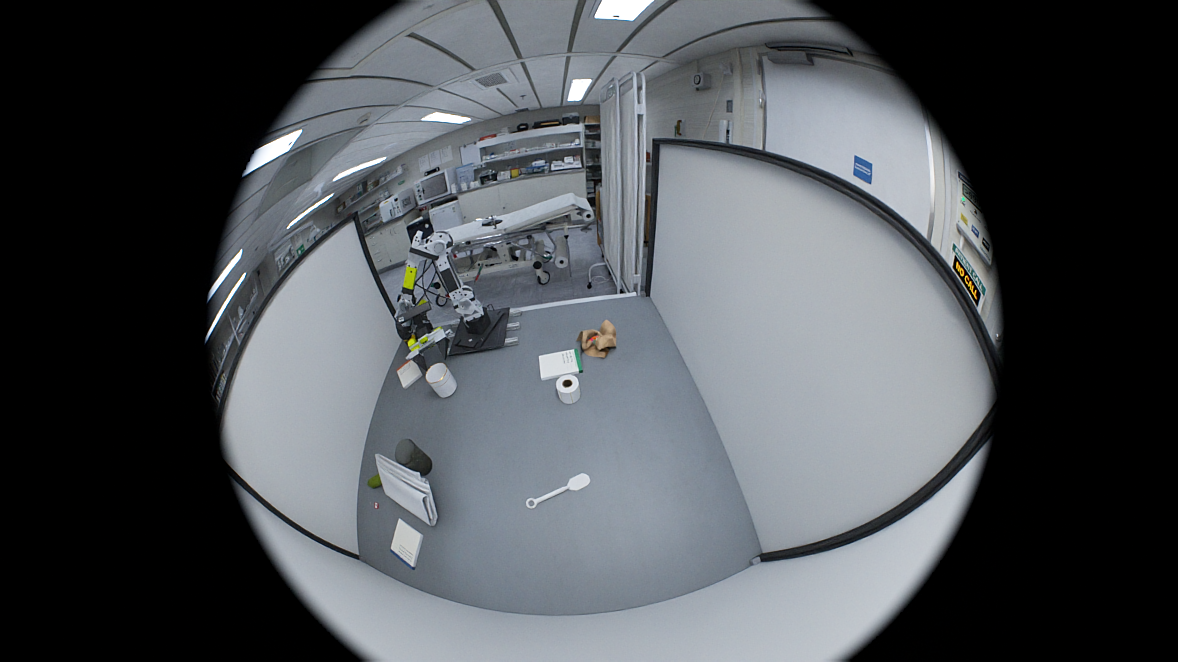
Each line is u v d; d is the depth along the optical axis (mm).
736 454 533
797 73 245
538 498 508
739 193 385
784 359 363
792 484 325
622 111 1069
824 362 271
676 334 854
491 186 3070
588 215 2087
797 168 213
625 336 906
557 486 540
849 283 206
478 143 2617
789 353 349
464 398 720
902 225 83
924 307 82
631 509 497
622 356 838
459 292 752
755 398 457
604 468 575
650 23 345
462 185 2972
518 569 379
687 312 741
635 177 1190
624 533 455
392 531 365
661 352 846
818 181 199
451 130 2429
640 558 408
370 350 690
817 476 265
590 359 832
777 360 382
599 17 300
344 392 502
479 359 840
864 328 191
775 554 298
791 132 533
